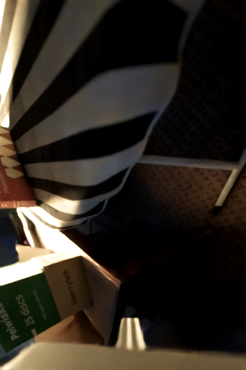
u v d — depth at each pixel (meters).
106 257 0.329
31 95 0.113
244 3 0.395
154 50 0.051
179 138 0.622
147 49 0.050
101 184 0.097
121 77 0.055
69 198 0.119
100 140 0.073
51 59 0.079
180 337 0.918
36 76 0.098
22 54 0.103
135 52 0.051
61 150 0.103
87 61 0.060
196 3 0.050
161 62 0.055
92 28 0.053
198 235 0.524
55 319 0.267
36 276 0.228
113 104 0.062
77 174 0.096
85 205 0.120
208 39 0.467
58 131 0.098
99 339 0.340
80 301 0.294
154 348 0.845
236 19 0.414
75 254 0.294
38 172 0.163
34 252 0.425
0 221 1.806
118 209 1.085
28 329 0.237
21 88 0.124
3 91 0.166
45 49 0.080
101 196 0.112
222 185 0.560
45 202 0.180
